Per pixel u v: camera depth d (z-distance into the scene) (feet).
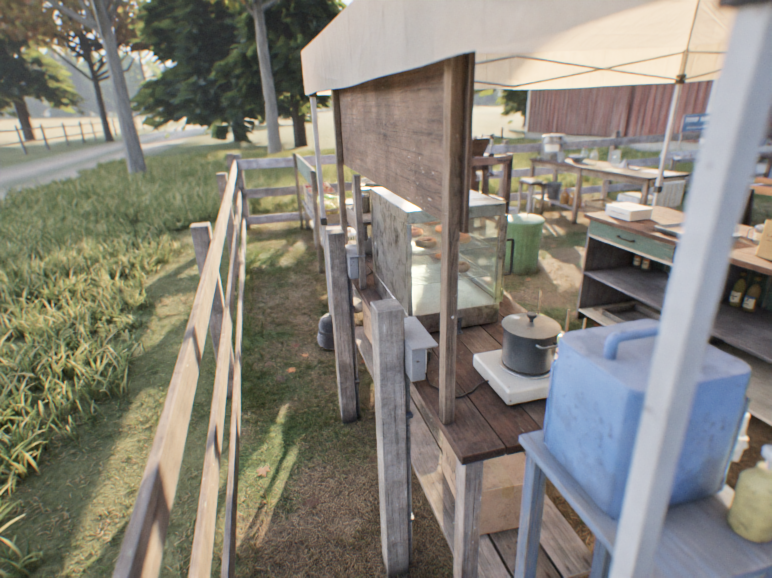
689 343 1.567
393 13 3.815
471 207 5.739
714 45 11.322
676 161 28.356
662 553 2.776
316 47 7.687
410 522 6.006
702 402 2.777
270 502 7.259
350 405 8.930
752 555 2.763
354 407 8.973
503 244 6.059
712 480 3.088
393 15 3.825
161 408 9.654
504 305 7.093
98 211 26.231
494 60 10.625
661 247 9.969
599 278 11.991
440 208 4.156
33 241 20.813
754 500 2.759
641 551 1.930
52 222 24.566
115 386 10.511
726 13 10.107
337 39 6.022
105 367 11.336
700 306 1.518
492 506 5.769
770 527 2.782
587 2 1.725
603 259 12.563
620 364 2.906
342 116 7.995
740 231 9.994
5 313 14.031
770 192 20.569
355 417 9.063
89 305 14.435
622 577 2.032
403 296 6.172
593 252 12.387
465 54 3.316
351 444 8.468
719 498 3.140
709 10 10.316
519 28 2.156
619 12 1.570
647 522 1.870
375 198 6.937
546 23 1.980
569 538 5.847
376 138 5.994
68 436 8.895
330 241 7.652
